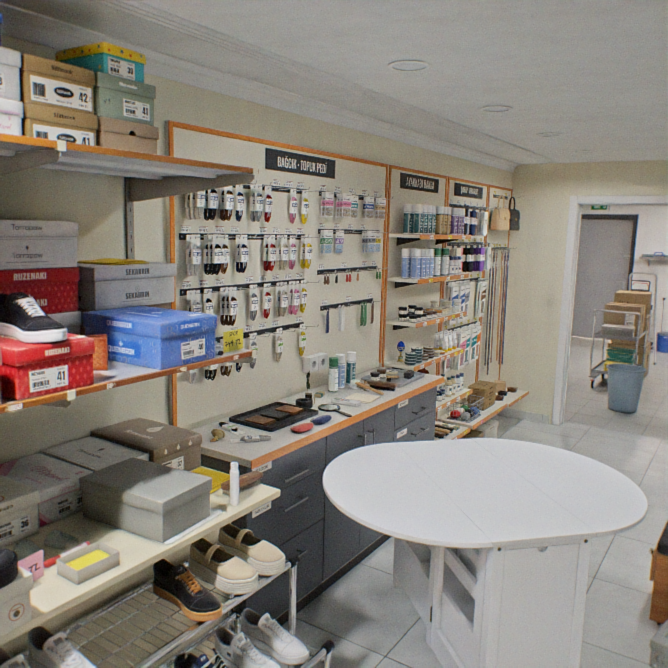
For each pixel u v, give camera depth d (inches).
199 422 113.77
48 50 83.06
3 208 80.35
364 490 102.37
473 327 213.94
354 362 145.35
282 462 106.97
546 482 107.58
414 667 105.51
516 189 238.87
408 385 147.44
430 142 176.78
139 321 74.46
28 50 80.86
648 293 320.01
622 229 423.00
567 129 155.41
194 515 75.58
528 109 131.46
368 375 153.00
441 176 184.46
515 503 98.93
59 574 64.70
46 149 59.87
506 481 107.57
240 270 114.78
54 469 80.74
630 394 257.63
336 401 130.47
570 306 234.64
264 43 88.81
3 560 54.30
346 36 84.59
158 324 72.86
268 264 120.99
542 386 242.21
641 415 256.85
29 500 71.84
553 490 104.31
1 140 54.80
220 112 109.94
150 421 98.94
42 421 88.02
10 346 60.21
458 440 127.98
